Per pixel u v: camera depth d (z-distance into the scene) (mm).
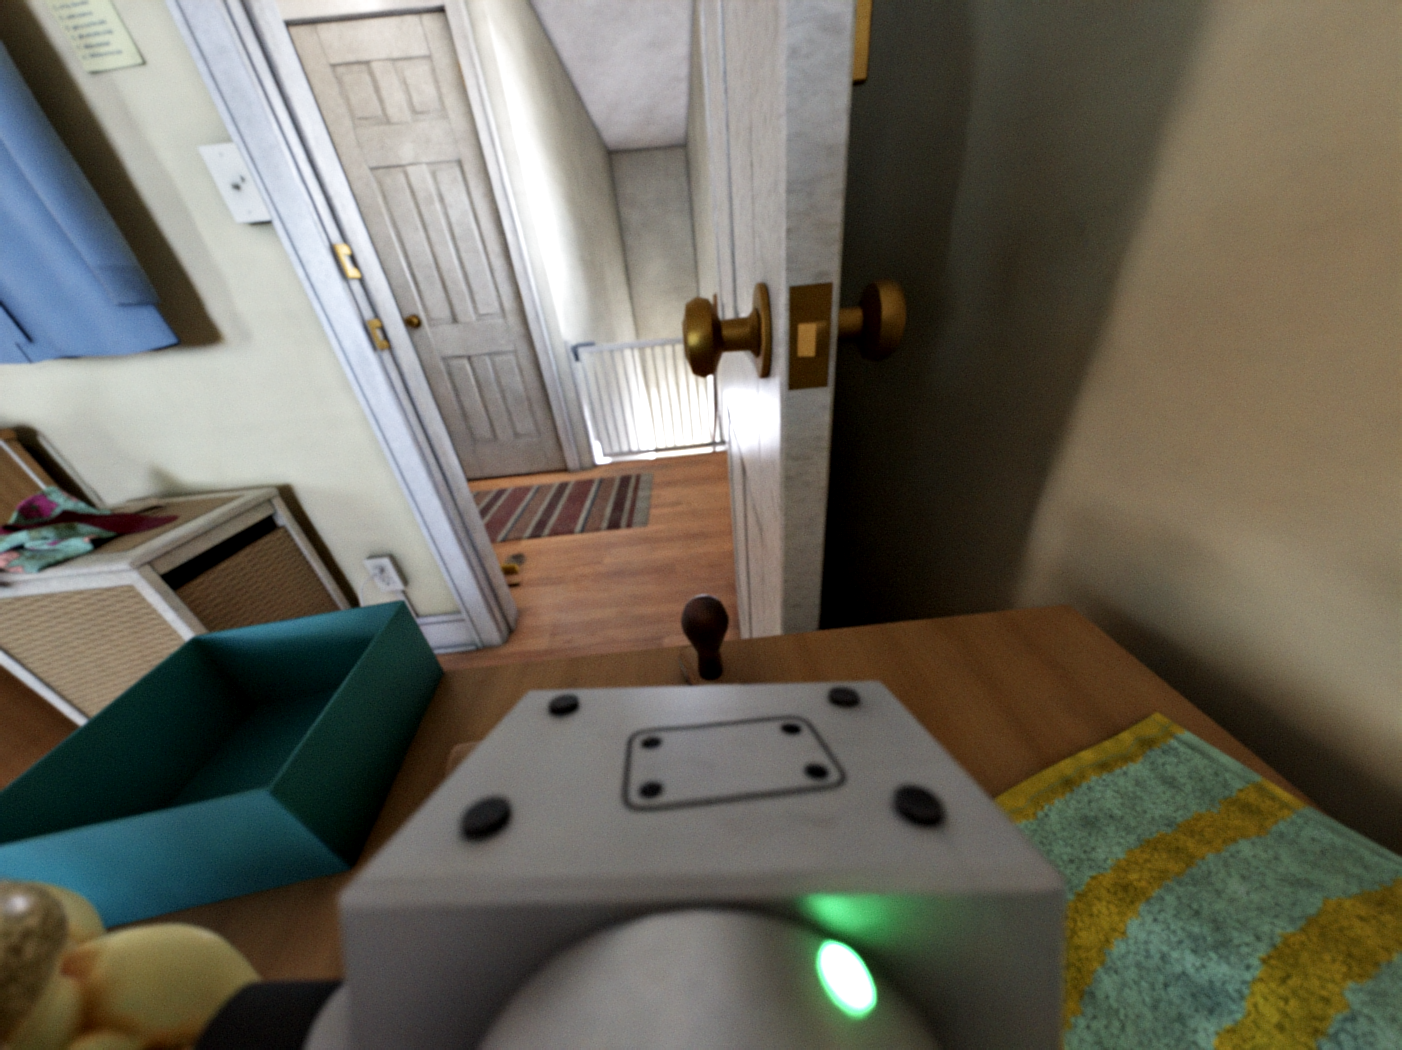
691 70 3253
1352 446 177
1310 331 185
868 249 599
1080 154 280
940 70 408
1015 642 254
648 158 5094
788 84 193
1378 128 162
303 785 163
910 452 541
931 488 501
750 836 53
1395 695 172
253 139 761
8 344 788
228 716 241
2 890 56
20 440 1004
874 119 544
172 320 905
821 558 323
